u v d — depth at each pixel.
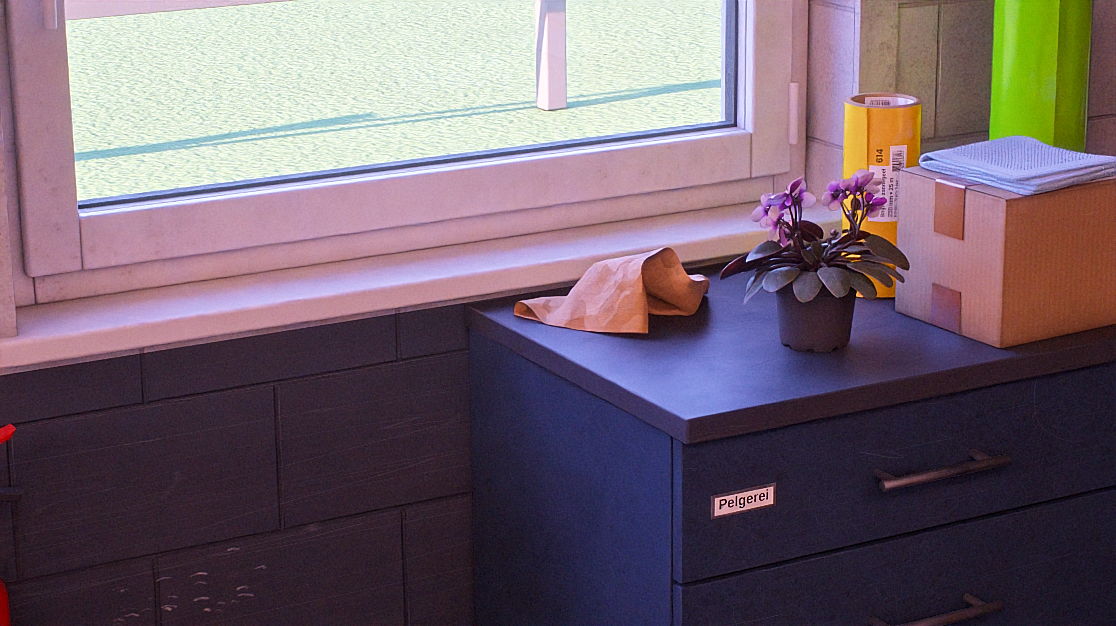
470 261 2.808
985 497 2.621
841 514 2.527
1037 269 2.595
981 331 2.613
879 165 2.750
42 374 2.563
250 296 2.669
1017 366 2.571
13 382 2.549
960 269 2.627
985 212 2.578
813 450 2.488
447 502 2.850
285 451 2.728
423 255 2.837
